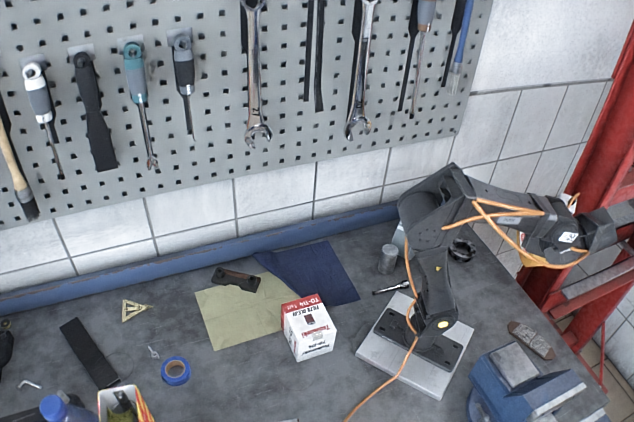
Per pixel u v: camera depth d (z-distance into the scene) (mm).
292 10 797
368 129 999
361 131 1077
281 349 977
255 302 1061
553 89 1228
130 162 881
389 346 974
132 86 737
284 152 1010
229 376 924
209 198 1043
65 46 686
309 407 884
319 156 1054
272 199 1117
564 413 873
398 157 1181
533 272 1308
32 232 915
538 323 1044
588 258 1985
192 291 1077
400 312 1039
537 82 1187
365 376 938
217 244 1108
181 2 715
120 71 775
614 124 938
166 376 894
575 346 1892
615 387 1837
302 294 1070
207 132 904
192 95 838
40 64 685
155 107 825
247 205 1100
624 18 1140
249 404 882
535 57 1121
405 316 1020
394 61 952
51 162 811
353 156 1121
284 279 1097
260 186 1076
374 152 1138
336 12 830
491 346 996
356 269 1150
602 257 1903
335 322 1033
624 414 1737
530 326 1037
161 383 902
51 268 998
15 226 866
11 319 980
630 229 1485
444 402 897
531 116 1270
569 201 802
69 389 872
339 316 1046
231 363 946
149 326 999
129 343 964
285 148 1003
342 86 949
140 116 825
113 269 1035
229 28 778
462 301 1088
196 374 923
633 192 1047
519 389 783
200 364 940
